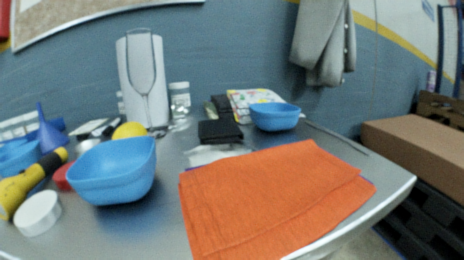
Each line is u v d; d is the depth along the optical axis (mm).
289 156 208
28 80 352
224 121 336
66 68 415
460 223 268
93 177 152
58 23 323
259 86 659
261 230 107
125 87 332
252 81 644
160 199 150
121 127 216
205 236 104
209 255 92
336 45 493
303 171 175
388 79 869
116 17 417
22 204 80
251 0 519
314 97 747
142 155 202
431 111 889
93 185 106
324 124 825
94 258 76
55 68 395
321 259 265
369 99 869
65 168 162
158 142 288
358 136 955
